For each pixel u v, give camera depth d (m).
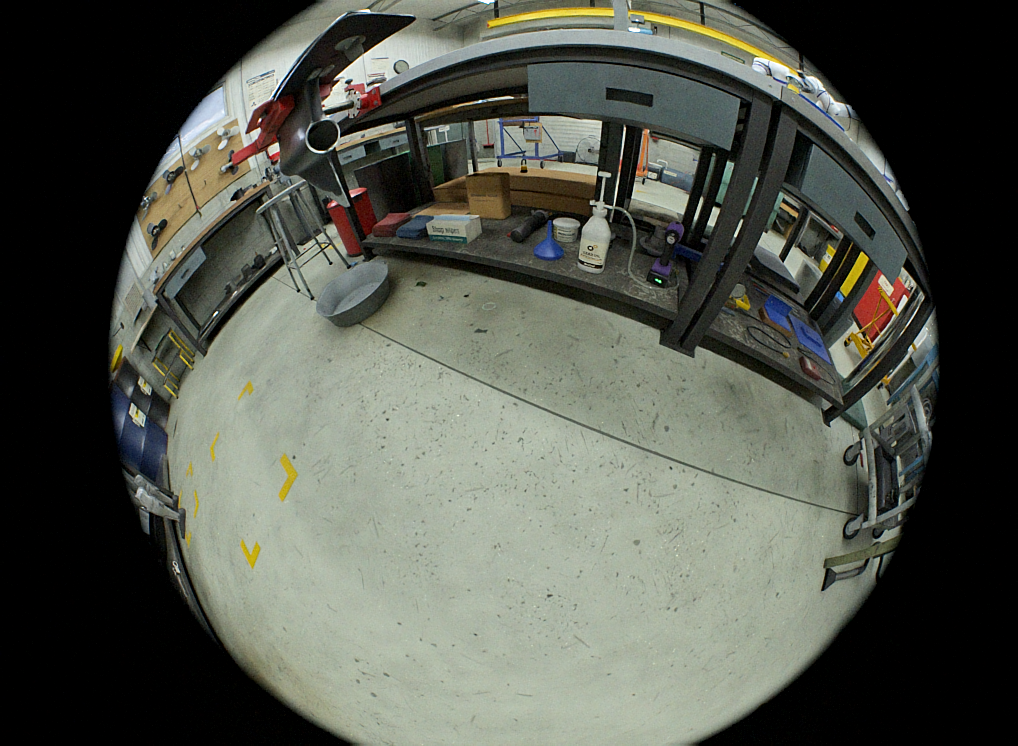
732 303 0.667
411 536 0.456
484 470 0.563
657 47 0.144
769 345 0.598
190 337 0.704
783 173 0.215
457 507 0.507
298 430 0.605
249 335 0.956
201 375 0.769
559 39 0.203
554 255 0.844
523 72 0.444
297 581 0.306
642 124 0.446
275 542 0.360
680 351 0.758
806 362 0.512
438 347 0.802
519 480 0.547
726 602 0.276
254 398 0.674
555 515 0.494
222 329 1.085
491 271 1.066
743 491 0.459
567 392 0.688
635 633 0.291
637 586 0.370
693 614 0.286
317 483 0.509
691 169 2.528
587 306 0.905
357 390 0.704
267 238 1.522
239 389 0.702
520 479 0.548
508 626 0.332
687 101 0.235
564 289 0.970
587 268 0.793
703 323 0.648
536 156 2.602
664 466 0.542
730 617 0.240
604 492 0.519
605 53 0.214
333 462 0.554
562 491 0.527
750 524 0.395
